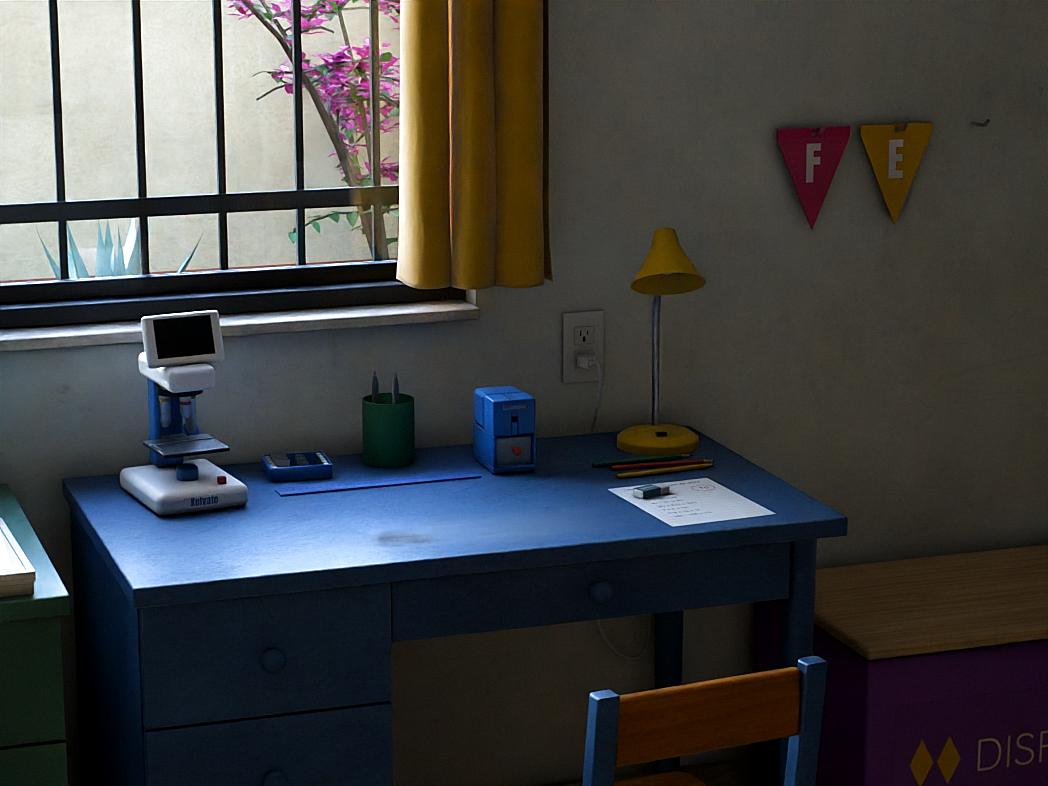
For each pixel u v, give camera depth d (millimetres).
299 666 3295
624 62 3892
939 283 4164
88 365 3711
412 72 3679
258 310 3827
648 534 3426
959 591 4022
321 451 3785
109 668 3480
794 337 4095
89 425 3731
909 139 4068
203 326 3546
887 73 4049
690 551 3440
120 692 3403
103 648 3518
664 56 3913
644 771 4173
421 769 4037
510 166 3721
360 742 3348
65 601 3156
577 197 3915
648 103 3921
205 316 3549
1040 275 4226
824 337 4114
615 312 3978
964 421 4238
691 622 4145
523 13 3667
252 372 3798
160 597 3197
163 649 3226
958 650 3813
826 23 3994
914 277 4146
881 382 4168
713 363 4056
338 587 3277
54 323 3726
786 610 3573
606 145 3912
